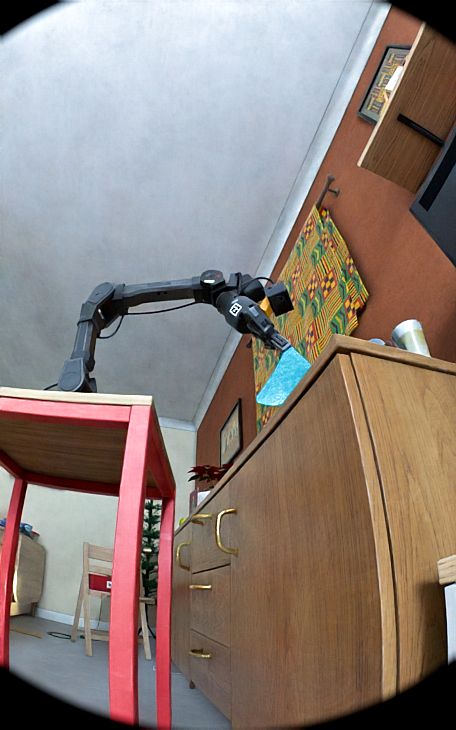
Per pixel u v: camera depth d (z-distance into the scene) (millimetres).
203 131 1558
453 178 460
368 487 306
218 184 1811
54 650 1116
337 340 422
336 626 267
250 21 1055
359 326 1135
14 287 2323
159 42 1139
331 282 1220
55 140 1511
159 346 2868
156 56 1203
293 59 1217
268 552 483
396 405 389
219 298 796
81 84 1273
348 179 1318
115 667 226
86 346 736
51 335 2749
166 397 3456
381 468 323
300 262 1539
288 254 1954
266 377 1724
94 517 2901
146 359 2997
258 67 1266
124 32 1068
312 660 273
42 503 2805
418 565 254
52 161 1611
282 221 1984
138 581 315
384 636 201
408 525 283
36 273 2240
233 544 647
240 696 388
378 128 727
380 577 243
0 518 2533
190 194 1858
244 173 1756
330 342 436
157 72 1277
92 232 2022
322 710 206
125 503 362
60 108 1363
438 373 461
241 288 802
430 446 361
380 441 346
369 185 1146
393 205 990
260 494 573
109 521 2924
